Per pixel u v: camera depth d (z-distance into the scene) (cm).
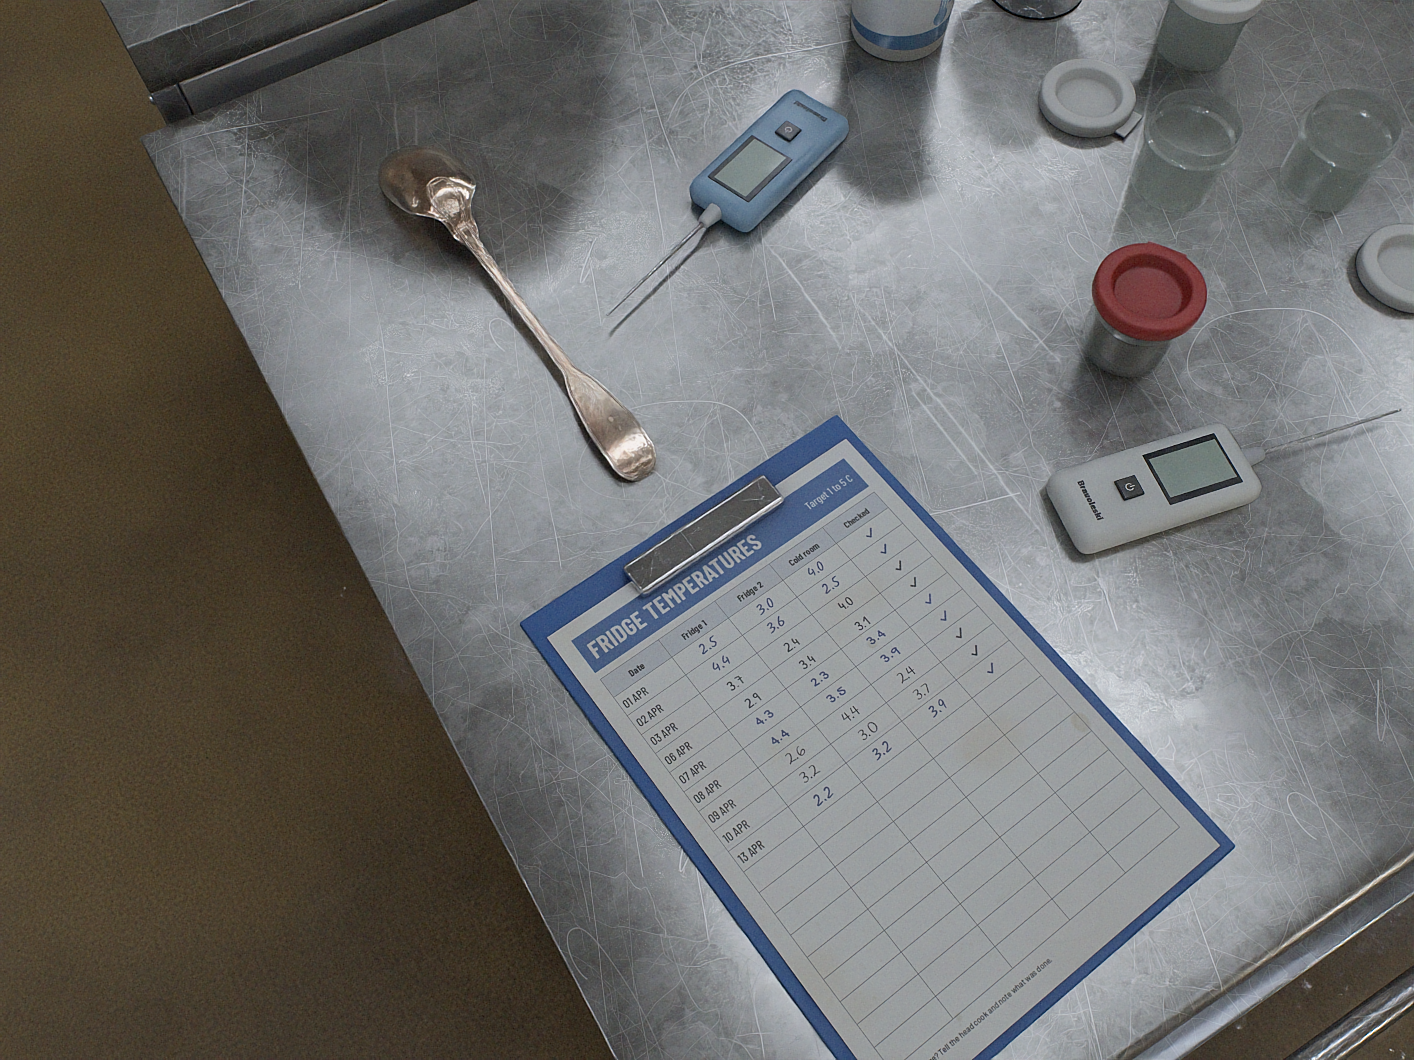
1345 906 63.1
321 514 168.6
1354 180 83.6
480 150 85.1
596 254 81.1
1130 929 61.9
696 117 86.3
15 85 203.6
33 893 146.6
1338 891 63.1
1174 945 62.0
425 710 156.3
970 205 82.8
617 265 80.7
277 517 168.4
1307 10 90.7
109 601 163.0
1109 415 75.6
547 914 62.7
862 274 80.3
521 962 143.0
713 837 63.9
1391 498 73.0
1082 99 86.6
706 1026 60.4
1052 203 82.8
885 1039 59.6
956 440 74.8
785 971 61.1
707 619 69.2
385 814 150.6
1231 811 64.9
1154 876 62.9
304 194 83.4
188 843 149.1
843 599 69.7
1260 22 90.2
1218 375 76.8
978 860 63.3
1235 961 61.6
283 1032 139.8
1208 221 82.1
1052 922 62.0
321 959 143.2
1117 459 72.1
